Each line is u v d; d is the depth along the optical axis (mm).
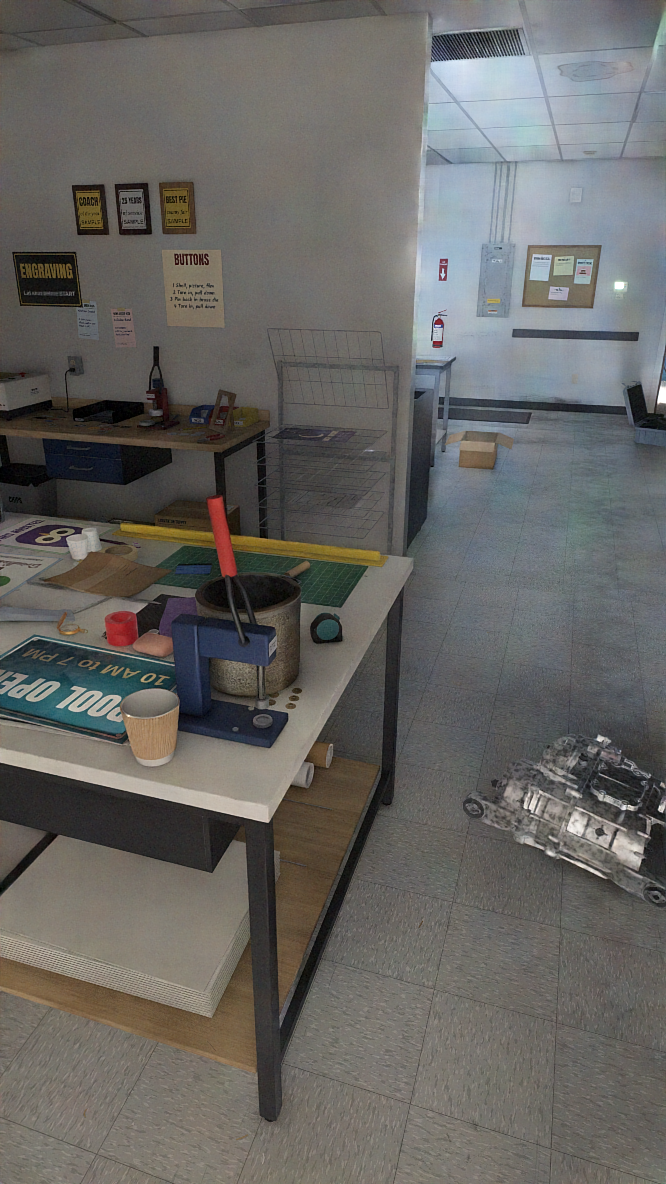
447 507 5758
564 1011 1898
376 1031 1848
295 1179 1550
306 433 4029
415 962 2029
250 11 3385
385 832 2490
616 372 9074
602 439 7954
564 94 5068
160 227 4124
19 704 1522
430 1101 1694
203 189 3976
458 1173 1561
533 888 2269
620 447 7616
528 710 3166
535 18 3474
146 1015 1700
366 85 3564
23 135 4160
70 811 1560
